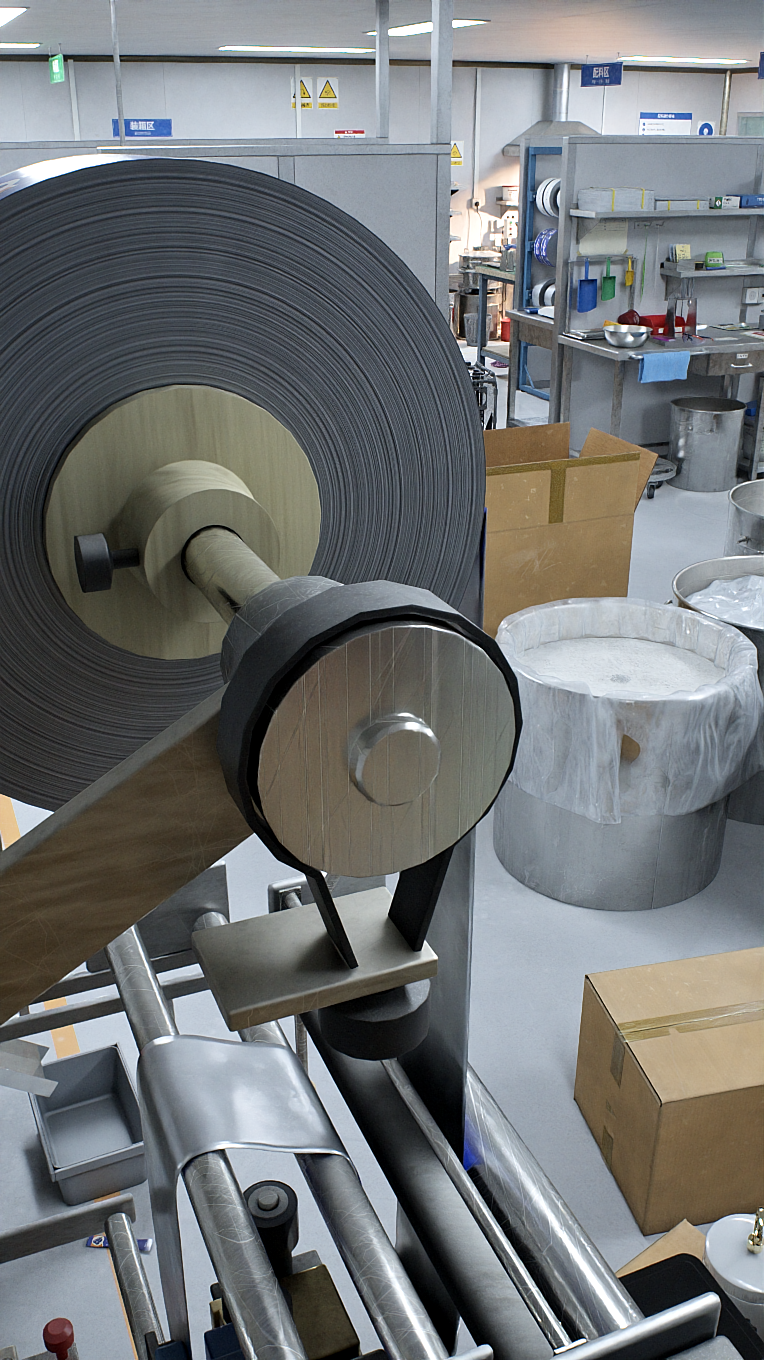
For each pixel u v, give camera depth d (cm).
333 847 26.2
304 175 355.5
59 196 35.4
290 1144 54.9
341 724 25.0
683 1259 144.7
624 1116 222.2
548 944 298.6
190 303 38.1
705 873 316.7
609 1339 46.4
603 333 644.3
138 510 38.2
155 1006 61.2
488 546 345.2
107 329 37.4
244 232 37.9
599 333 643.4
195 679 43.4
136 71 975.2
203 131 1013.6
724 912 310.4
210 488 36.8
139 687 42.6
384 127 576.8
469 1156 59.8
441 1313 66.8
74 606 39.7
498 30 733.3
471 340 1093.7
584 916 309.2
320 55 991.2
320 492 42.4
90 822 27.2
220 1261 47.8
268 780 24.9
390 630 24.6
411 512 44.1
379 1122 61.8
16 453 37.8
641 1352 47.0
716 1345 48.0
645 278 663.8
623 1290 52.5
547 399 878.6
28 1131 242.6
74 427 38.2
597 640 344.9
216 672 43.6
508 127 1115.1
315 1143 55.6
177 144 543.3
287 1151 54.4
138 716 43.0
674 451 666.2
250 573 33.5
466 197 1126.0
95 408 38.2
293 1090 58.8
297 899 74.4
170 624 41.2
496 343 1113.1
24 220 35.3
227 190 37.2
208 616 38.4
